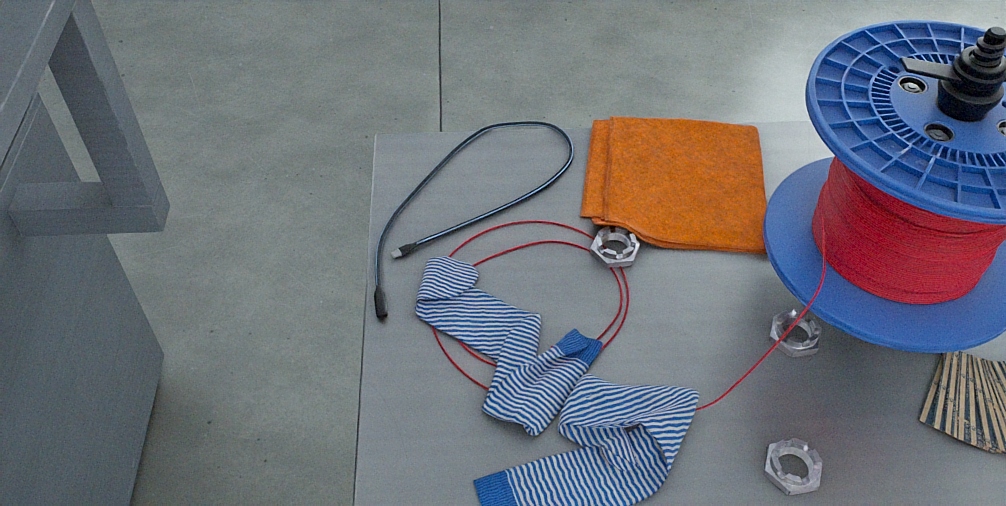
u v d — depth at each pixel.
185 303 1.838
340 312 1.826
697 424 0.821
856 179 0.788
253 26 2.475
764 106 2.271
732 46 2.437
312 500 1.556
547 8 2.547
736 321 0.899
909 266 0.793
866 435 0.816
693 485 0.781
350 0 2.563
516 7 2.549
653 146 1.059
